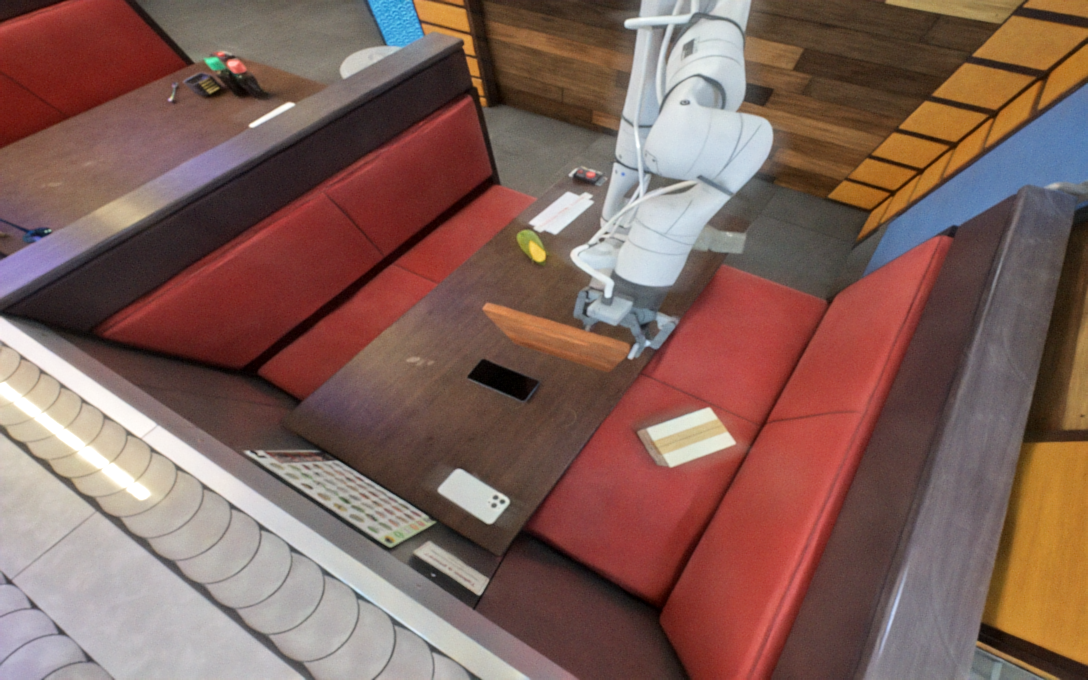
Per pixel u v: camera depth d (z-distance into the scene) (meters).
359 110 0.981
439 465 0.829
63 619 0.462
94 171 1.314
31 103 1.649
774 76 1.741
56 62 1.636
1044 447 0.529
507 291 1.048
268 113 1.463
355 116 0.982
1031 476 0.519
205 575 0.485
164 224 0.799
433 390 0.913
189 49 3.096
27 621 0.465
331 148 0.984
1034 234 0.713
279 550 0.497
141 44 1.792
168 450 0.558
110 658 0.444
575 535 0.998
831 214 2.125
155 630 0.456
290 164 0.927
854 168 1.939
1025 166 1.084
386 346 0.971
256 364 1.250
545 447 0.845
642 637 0.752
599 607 0.795
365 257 1.268
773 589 0.591
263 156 0.867
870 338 0.843
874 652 0.427
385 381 0.926
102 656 0.445
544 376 0.926
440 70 1.098
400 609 0.462
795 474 0.737
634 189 1.234
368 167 1.076
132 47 1.777
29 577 0.483
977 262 0.749
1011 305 0.639
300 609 0.467
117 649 0.447
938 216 1.359
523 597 0.657
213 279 0.920
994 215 0.808
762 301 1.337
